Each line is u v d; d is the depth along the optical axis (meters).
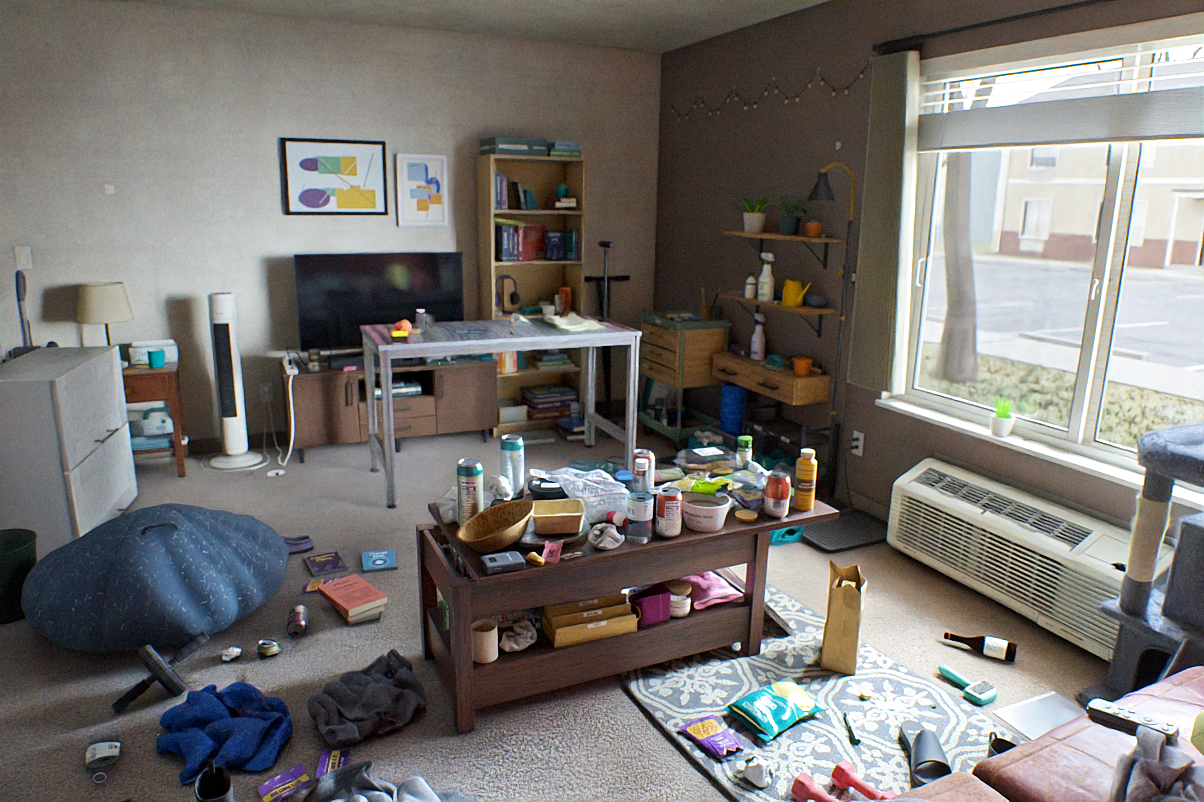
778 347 4.348
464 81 4.705
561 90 4.970
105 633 2.331
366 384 4.156
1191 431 2.175
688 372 4.610
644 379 5.709
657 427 4.832
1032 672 2.504
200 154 4.199
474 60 4.701
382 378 3.622
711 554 2.421
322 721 2.126
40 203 3.934
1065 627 2.633
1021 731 2.207
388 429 3.698
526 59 4.832
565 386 5.280
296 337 4.628
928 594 3.023
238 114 4.234
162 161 4.130
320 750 2.094
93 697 2.276
